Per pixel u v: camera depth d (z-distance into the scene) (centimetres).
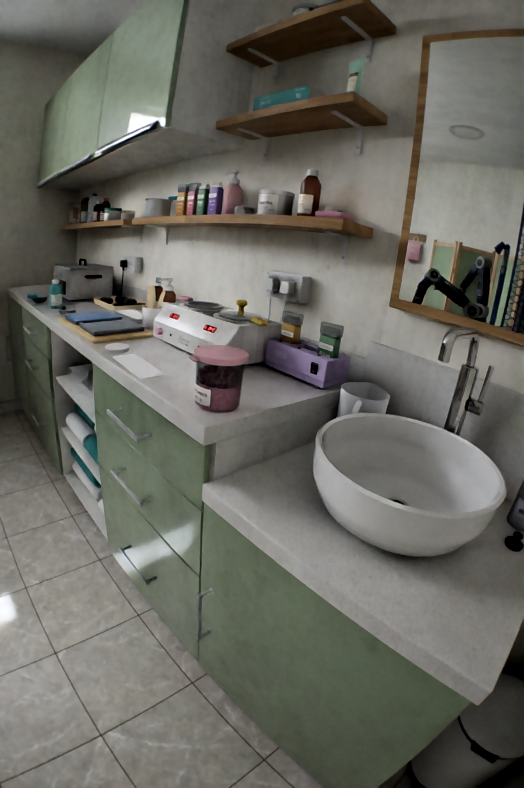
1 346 235.6
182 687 102.0
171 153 130.1
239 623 77.6
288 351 99.6
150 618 125.0
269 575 65.9
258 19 96.1
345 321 104.8
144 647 113.4
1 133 178.2
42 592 124.7
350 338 104.7
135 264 178.3
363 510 55.2
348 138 89.6
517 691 68.2
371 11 61.8
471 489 70.5
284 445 88.7
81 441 152.2
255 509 68.7
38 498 174.3
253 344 103.3
